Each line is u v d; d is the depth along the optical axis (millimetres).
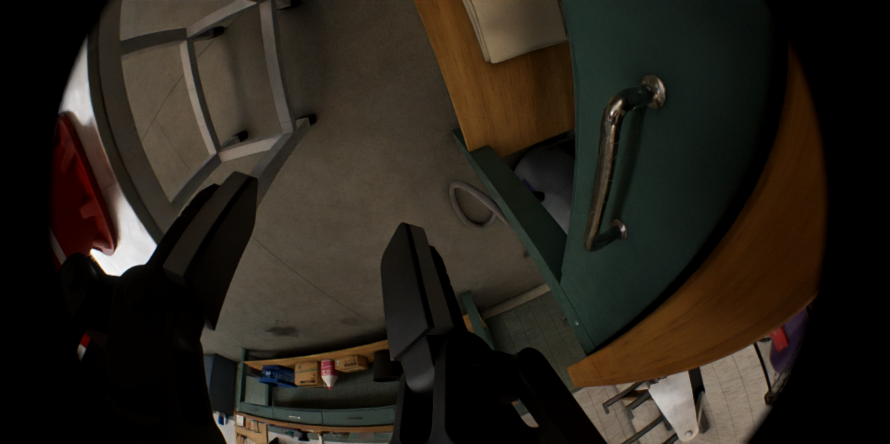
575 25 97
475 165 682
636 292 137
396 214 1057
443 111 801
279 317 1450
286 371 1756
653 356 79
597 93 113
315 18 494
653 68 65
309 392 1792
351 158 834
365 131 782
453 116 822
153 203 112
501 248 1423
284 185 824
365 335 1884
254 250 988
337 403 1663
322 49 565
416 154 889
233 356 2033
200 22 241
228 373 1947
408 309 52
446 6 424
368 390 1730
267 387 1784
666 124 73
